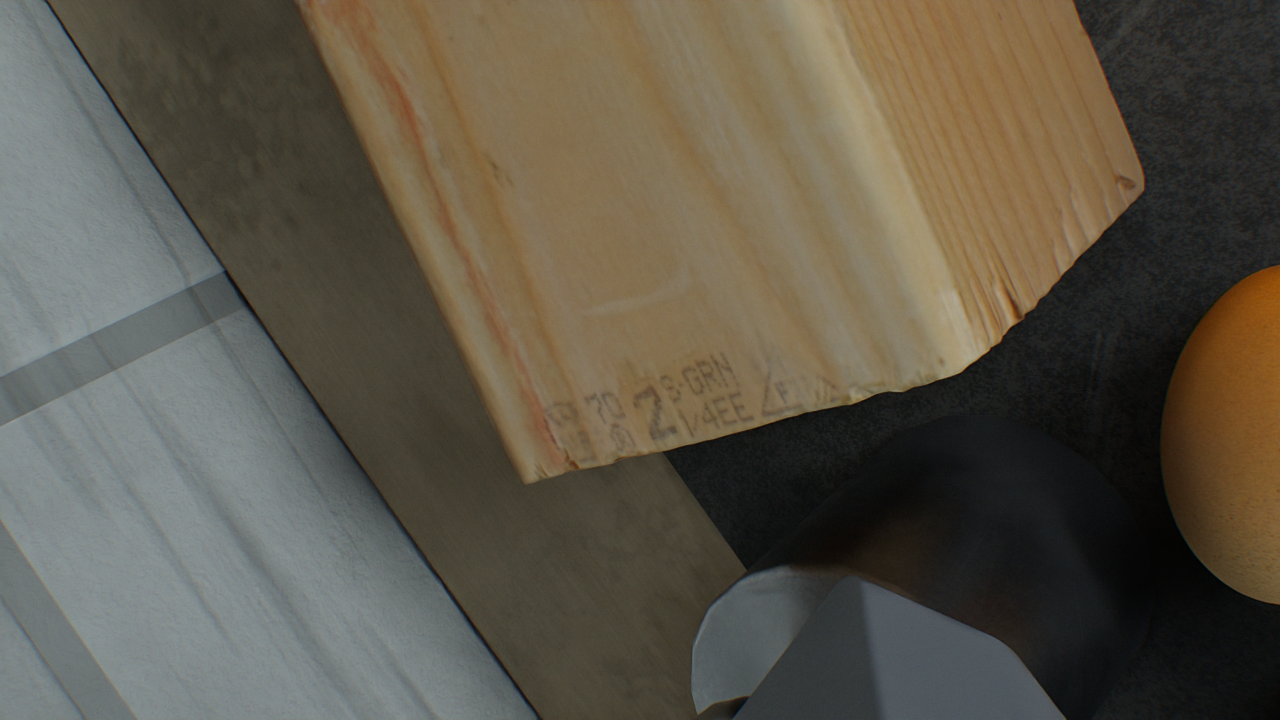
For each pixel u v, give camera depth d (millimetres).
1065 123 267
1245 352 255
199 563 417
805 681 109
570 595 425
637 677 422
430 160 262
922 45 237
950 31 244
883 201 223
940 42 241
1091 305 308
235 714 404
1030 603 287
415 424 434
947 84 239
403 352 426
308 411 459
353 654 432
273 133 423
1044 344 317
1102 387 313
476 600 447
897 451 327
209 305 455
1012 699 103
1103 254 303
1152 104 286
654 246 246
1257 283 262
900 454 323
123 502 412
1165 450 270
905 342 229
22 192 432
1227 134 280
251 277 450
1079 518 308
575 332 260
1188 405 263
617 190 245
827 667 106
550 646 437
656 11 230
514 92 248
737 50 226
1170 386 272
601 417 263
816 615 114
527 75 246
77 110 454
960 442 320
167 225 456
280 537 435
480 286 266
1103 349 310
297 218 430
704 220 239
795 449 362
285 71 412
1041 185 254
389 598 447
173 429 430
